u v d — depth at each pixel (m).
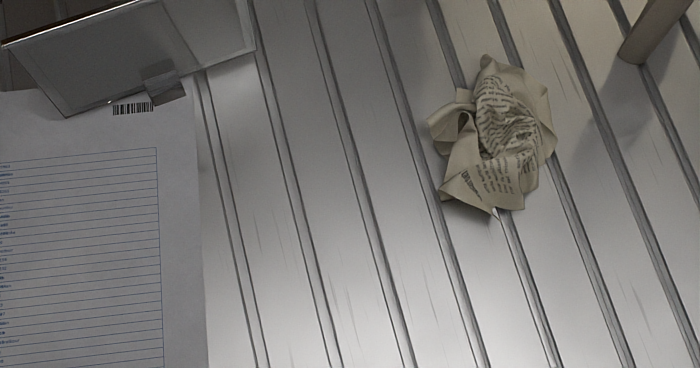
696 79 0.657
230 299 0.582
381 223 0.605
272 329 0.575
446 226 0.606
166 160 0.619
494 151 0.602
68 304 0.577
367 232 0.604
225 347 0.569
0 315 0.573
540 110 0.628
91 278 0.585
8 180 0.610
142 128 0.629
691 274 0.597
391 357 0.570
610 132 0.639
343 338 0.574
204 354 0.567
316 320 0.578
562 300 0.587
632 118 0.643
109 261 0.590
